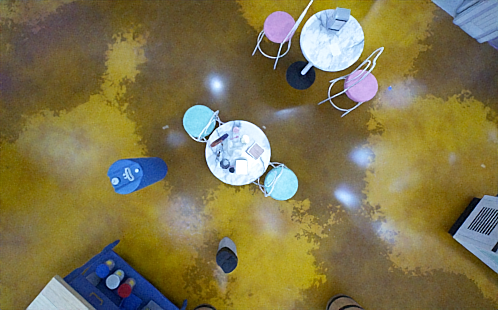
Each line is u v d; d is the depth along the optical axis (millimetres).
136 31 2339
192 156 2252
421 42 2312
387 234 2192
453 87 2280
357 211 2208
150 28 2340
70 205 2229
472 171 2225
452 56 2300
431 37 2314
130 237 2206
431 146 2243
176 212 2218
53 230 2215
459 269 2167
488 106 2265
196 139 2062
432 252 2178
